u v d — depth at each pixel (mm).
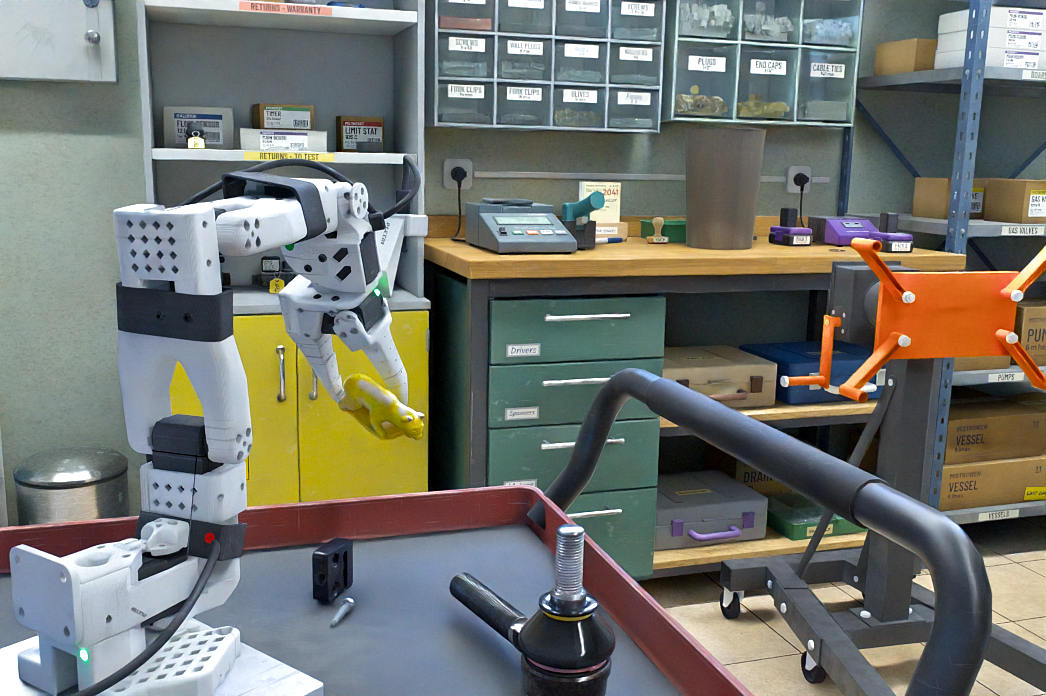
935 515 460
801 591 2281
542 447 2255
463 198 2750
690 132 2500
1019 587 2693
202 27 2443
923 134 3168
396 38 2550
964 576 432
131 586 516
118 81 2423
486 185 2763
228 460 556
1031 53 2630
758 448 582
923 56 2851
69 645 489
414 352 2395
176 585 543
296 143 2413
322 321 716
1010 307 1982
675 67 2710
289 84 2529
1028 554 2924
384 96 2607
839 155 3089
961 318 1959
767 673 2210
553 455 2316
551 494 799
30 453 2530
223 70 2476
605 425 796
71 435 2552
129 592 512
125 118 2453
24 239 2435
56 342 2500
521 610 669
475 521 820
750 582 2416
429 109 2566
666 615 597
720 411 636
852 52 2890
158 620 549
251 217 553
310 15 2244
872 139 3114
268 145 2398
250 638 622
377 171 2637
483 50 2522
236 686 536
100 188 2465
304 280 733
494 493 821
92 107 2427
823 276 2466
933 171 3206
